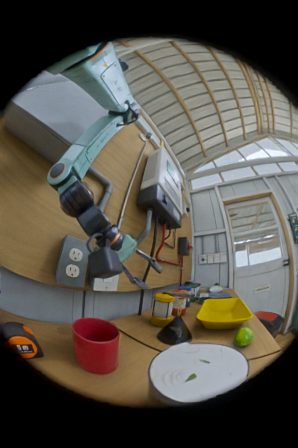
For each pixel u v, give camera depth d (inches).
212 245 48.57
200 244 52.88
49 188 7.04
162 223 21.68
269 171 44.83
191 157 78.09
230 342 3.43
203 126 52.67
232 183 52.54
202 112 42.52
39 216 6.10
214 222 52.82
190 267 44.04
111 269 2.92
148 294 20.98
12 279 2.88
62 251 6.57
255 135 45.40
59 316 5.97
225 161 79.28
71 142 5.56
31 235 5.20
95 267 2.98
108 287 9.31
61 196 4.31
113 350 2.69
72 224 9.14
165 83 25.02
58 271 5.80
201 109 40.46
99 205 11.83
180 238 33.82
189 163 82.31
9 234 3.12
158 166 19.27
